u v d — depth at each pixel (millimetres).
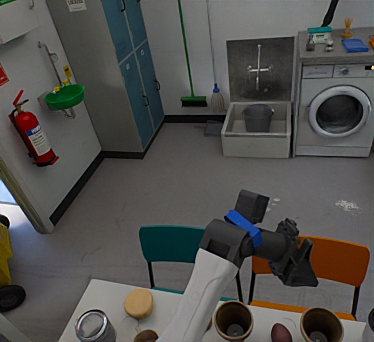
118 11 2389
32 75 2169
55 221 2461
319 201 2263
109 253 2167
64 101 2087
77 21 2277
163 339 467
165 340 465
